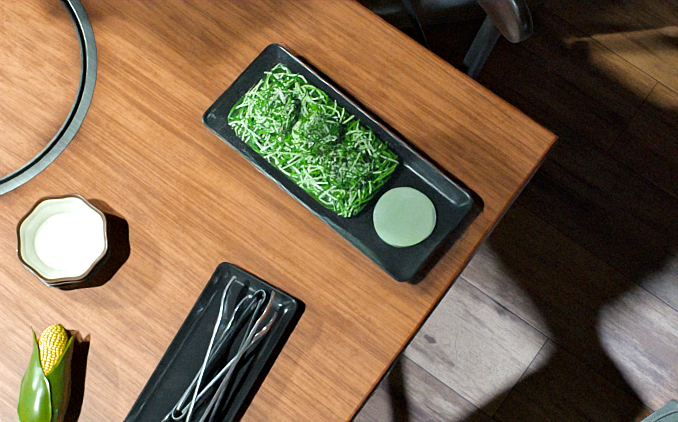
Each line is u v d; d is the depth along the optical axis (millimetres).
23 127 2085
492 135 2088
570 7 2963
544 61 2927
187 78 2109
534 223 2826
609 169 2861
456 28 2947
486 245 2812
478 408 2718
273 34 2131
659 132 2885
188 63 2116
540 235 2819
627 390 2731
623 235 2821
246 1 2147
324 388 1977
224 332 1966
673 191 2848
